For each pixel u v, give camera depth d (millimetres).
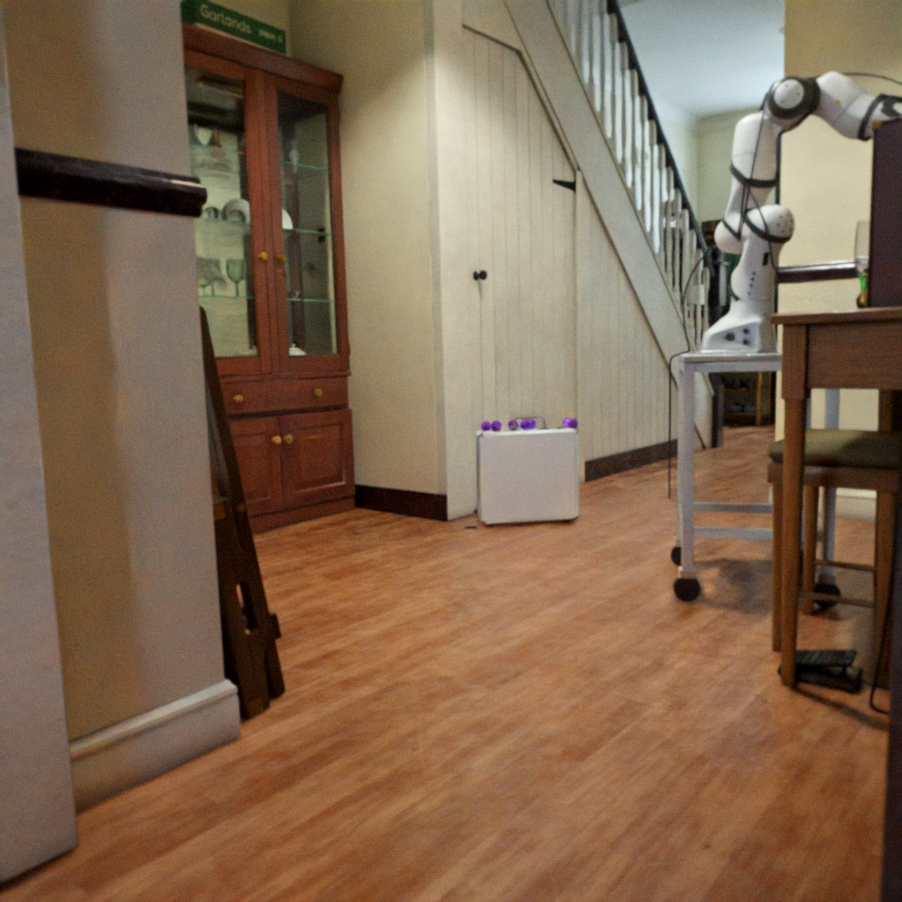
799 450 1521
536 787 1250
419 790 1251
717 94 6069
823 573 2037
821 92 2003
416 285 3198
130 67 1226
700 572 2405
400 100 3142
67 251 1169
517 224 3507
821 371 1484
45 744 1072
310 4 3405
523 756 1347
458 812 1188
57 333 1165
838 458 1626
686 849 1084
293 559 2693
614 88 4062
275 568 2585
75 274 1180
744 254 2107
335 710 1541
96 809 1220
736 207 2142
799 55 2996
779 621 1755
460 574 2457
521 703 1549
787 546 1553
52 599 1068
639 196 6114
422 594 2265
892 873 541
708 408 5237
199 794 1256
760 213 2030
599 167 3979
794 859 1056
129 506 1268
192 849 1115
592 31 3865
